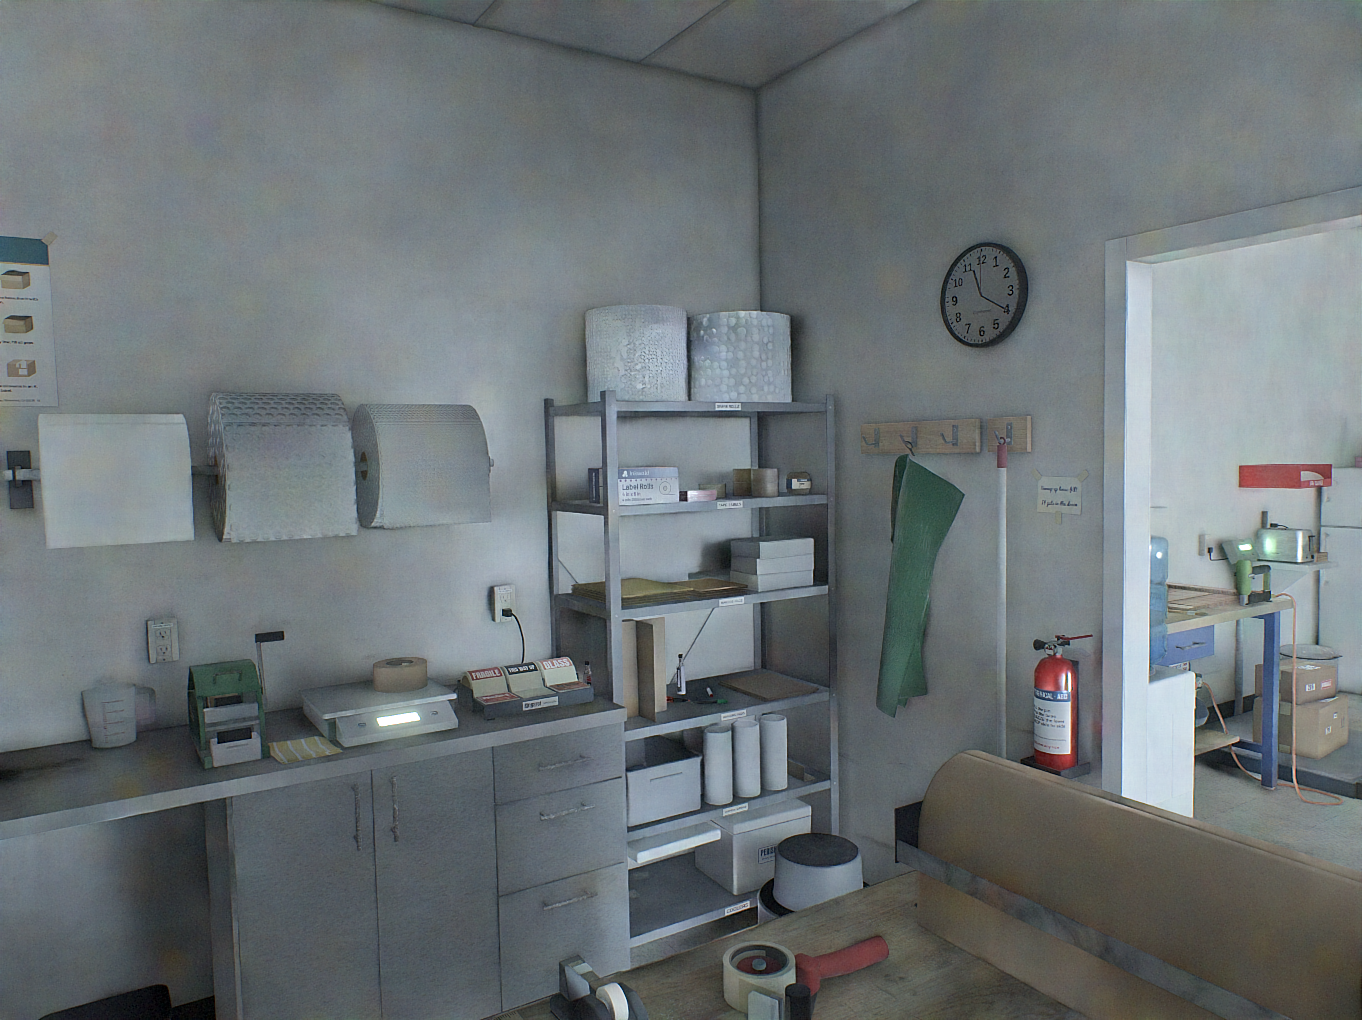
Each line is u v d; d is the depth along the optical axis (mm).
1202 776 4711
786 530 3677
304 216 2842
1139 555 2522
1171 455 5271
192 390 2704
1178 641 4036
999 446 2730
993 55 2757
